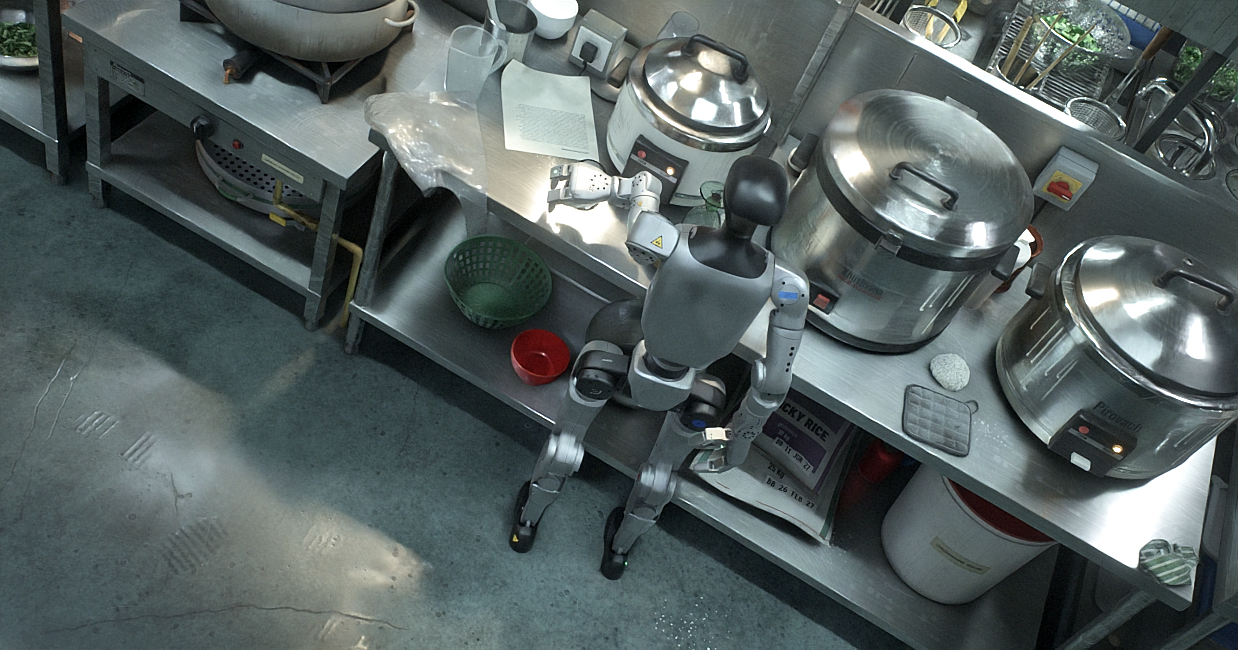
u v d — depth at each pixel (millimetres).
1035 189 2872
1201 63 2780
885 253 2469
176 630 2735
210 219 3235
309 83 2981
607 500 3257
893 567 3141
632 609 3084
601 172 2595
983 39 3252
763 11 2951
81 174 3406
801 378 2621
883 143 2540
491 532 3098
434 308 3220
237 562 2864
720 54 2710
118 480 2905
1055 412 2616
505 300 3307
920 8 3020
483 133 2790
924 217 2446
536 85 2943
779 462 3006
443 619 2922
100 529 2824
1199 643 2859
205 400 3093
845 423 3102
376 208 2891
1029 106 2822
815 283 2611
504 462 3235
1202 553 3074
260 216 3289
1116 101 2963
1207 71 2694
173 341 3170
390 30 2964
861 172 2480
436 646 2878
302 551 2924
